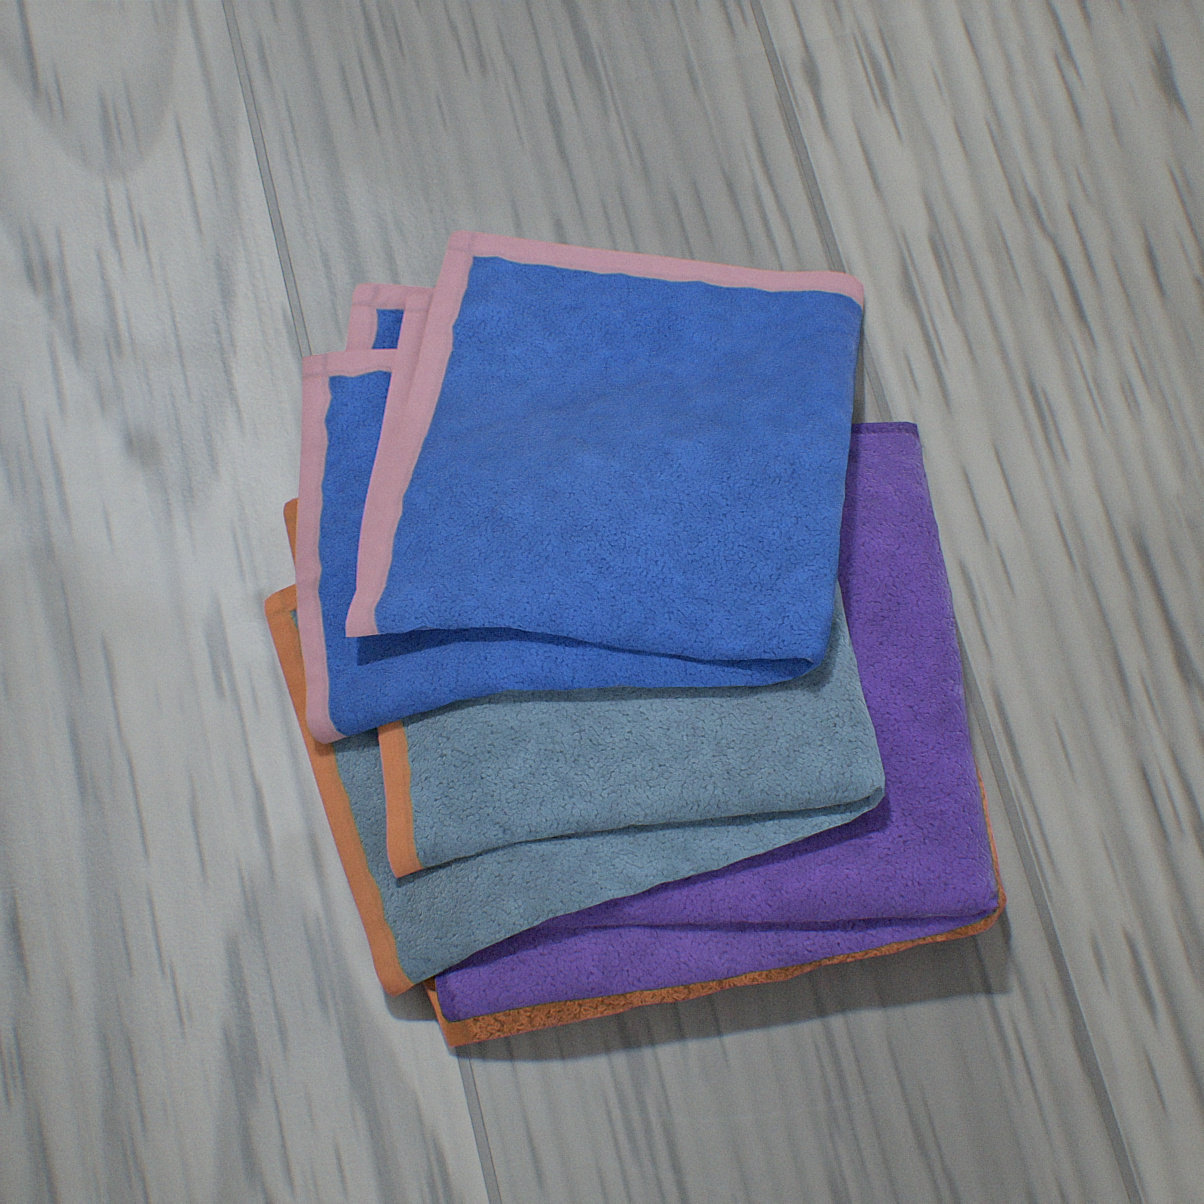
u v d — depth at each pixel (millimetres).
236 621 712
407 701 672
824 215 761
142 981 673
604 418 707
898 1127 658
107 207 763
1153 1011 669
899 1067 664
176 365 743
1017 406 737
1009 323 747
